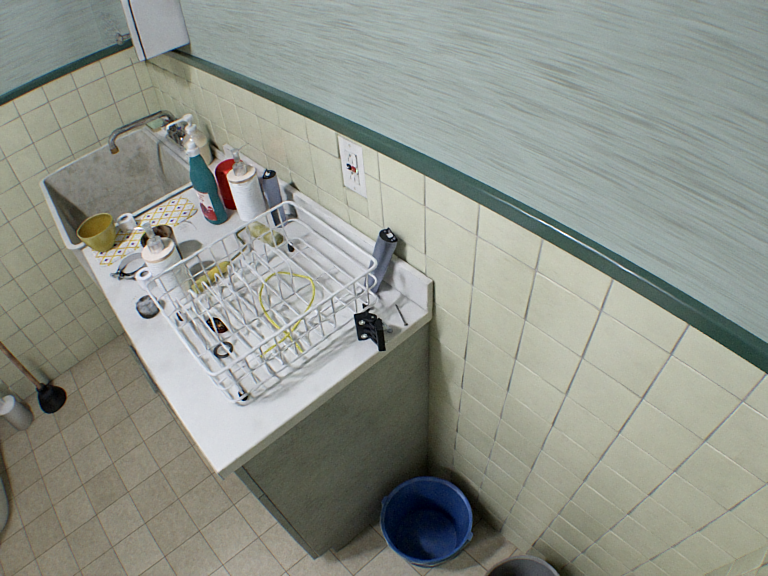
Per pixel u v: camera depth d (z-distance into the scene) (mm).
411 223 847
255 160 1223
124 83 1515
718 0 319
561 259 626
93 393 1826
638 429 681
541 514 1109
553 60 478
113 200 1675
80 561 1331
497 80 549
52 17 1214
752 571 550
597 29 419
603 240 565
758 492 545
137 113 1614
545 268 658
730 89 355
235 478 1577
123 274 1040
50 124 1391
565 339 705
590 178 530
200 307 973
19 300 1599
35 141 1380
